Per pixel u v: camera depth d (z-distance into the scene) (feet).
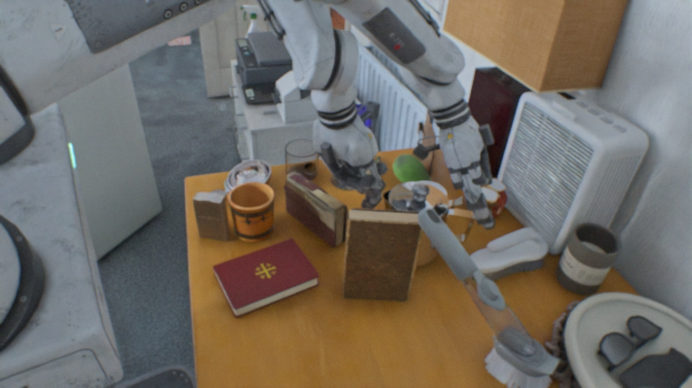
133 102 5.563
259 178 3.386
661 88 2.388
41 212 1.561
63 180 1.724
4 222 1.278
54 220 1.528
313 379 2.126
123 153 5.657
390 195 2.633
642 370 1.976
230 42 9.542
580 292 2.568
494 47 2.987
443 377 2.148
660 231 2.530
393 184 3.448
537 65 2.614
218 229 2.835
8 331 1.108
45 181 1.715
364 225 2.208
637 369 1.986
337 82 1.927
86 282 1.312
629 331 2.216
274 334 2.328
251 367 2.166
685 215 2.355
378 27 1.825
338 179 2.481
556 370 2.140
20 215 1.543
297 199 2.954
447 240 2.095
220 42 9.473
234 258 2.655
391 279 2.423
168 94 10.277
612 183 2.530
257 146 4.916
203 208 2.747
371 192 2.413
